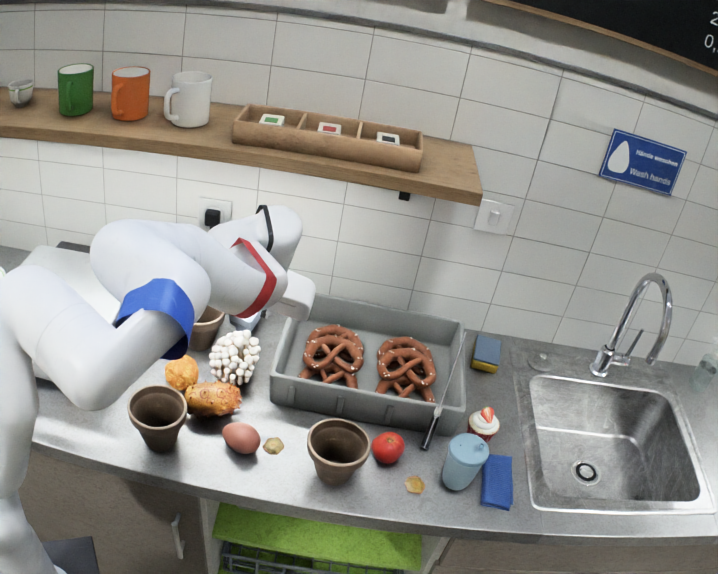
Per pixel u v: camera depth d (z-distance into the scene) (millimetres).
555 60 1140
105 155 1329
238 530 1274
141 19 1134
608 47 1119
